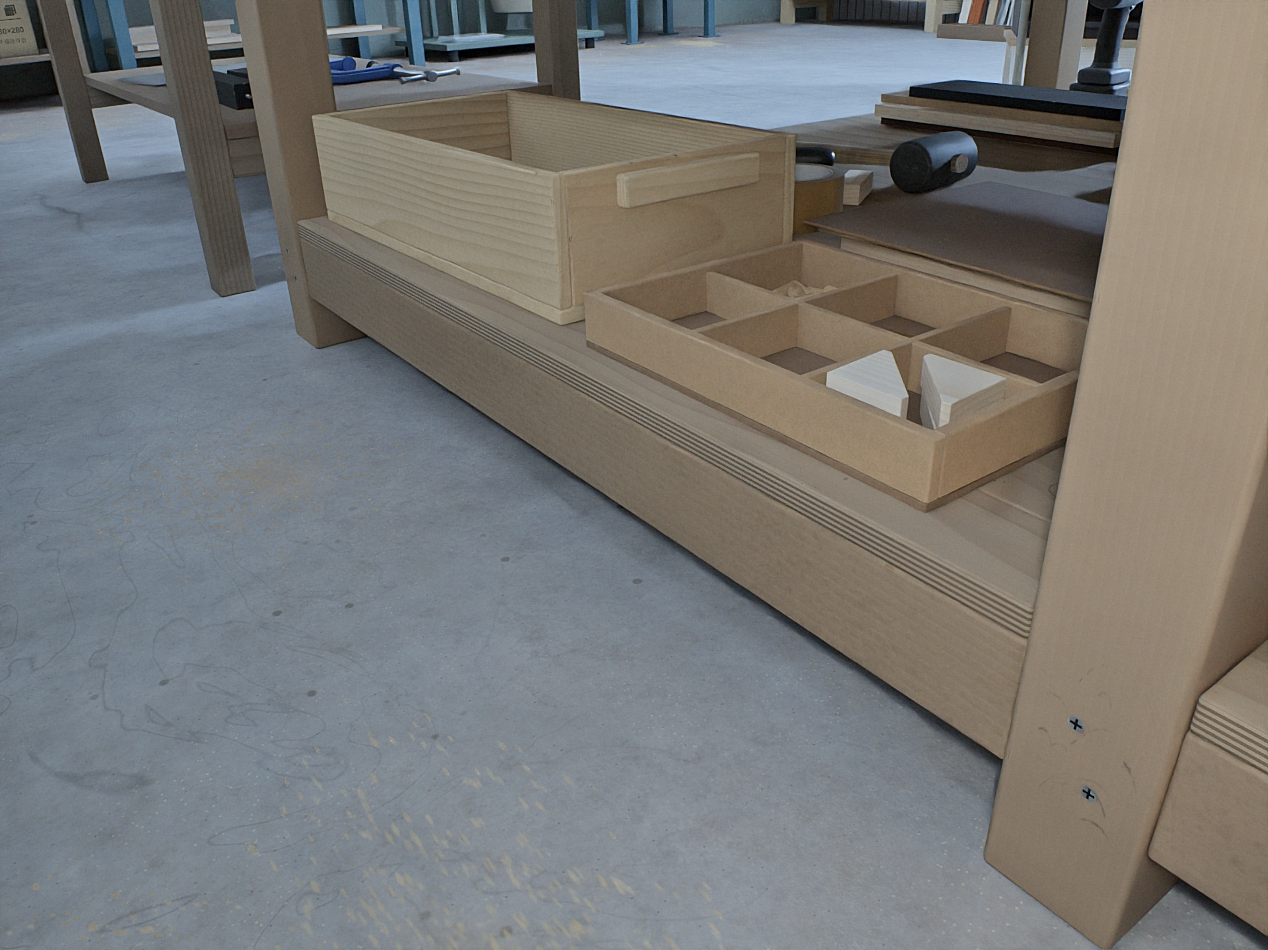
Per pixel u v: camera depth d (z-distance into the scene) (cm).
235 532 78.4
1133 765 38.9
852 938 44.6
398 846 50.1
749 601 68.1
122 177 217.1
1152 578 35.9
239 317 126.1
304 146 105.0
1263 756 34.6
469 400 83.2
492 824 51.3
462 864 49.0
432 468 87.1
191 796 53.5
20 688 61.9
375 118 104.7
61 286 142.3
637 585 70.2
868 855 48.7
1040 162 123.1
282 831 51.2
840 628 52.2
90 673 63.1
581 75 358.6
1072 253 76.0
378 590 70.6
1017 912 45.4
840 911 45.9
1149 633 36.6
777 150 80.5
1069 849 43.0
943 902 46.1
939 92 141.9
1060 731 41.5
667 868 48.5
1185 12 29.1
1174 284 32.0
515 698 60.0
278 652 64.6
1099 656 38.8
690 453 59.0
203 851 50.1
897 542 46.8
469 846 50.0
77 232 172.1
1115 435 35.4
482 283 82.0
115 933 45.7
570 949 44.6
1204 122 29.6
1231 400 31.6
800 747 55.5
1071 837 42.7
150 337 120.6
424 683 61.5
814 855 48.8
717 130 86.9
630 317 64.3
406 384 104.3
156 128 284.0
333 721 58.6
